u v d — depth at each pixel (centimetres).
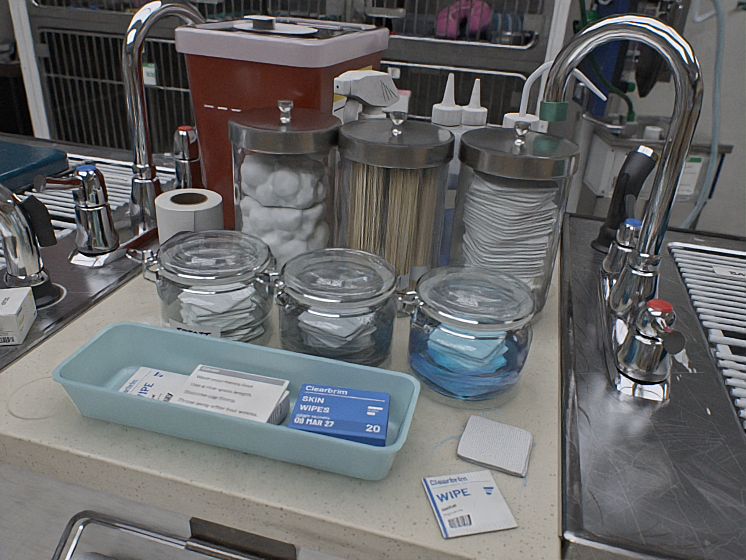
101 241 68.5
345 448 40.0
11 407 47.0
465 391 48.6
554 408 50.6
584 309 66.2
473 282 50.0
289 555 43.9
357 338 49.4
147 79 229.8
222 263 51.7
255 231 61.0
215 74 69.4
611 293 62.4
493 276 51.4
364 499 40.8
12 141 110.8
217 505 41.5
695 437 48.3
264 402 45.2
